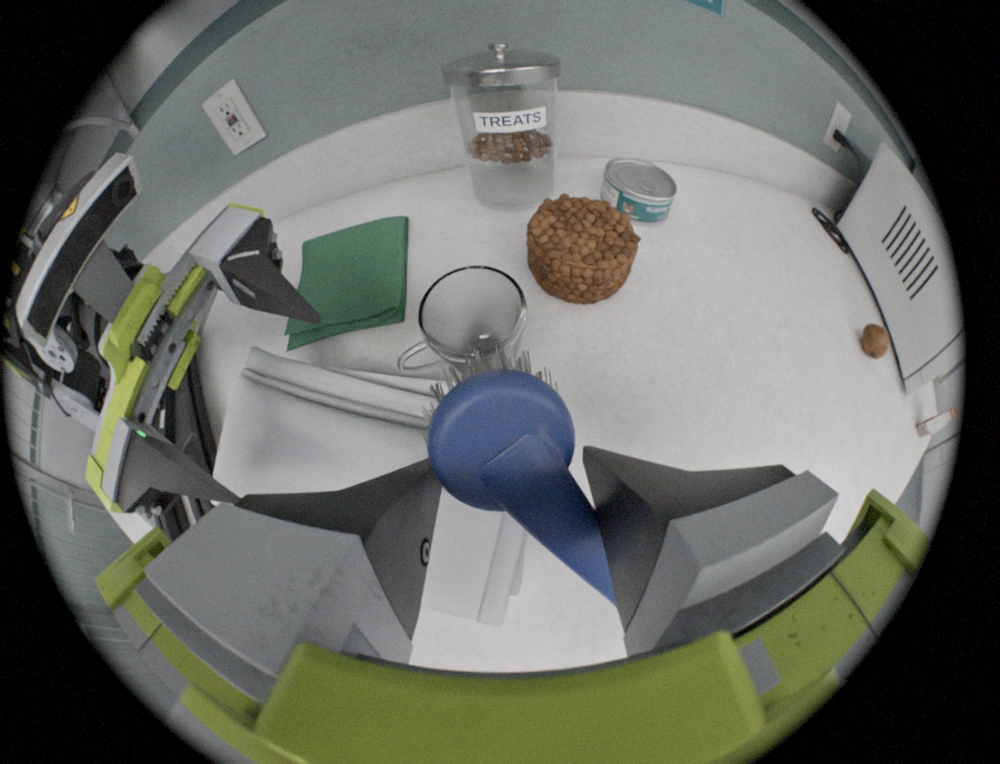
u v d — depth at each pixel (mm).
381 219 301
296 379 186
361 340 263
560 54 213
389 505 55
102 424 56
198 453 205
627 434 201
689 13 104
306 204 373
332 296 277
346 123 282
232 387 269
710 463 181
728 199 286
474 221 304
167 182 238
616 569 56
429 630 161
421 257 293
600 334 235
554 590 166
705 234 264
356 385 182
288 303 118
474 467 77
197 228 338
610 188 265
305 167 313
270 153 287
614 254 203
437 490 89
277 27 117
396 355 252
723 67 159
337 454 149
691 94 222
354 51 189
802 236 250
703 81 195
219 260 101
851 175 171
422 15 161
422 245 300
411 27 174
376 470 145
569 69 231
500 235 291
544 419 76
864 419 141
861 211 153
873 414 136
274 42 136
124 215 227
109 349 59
